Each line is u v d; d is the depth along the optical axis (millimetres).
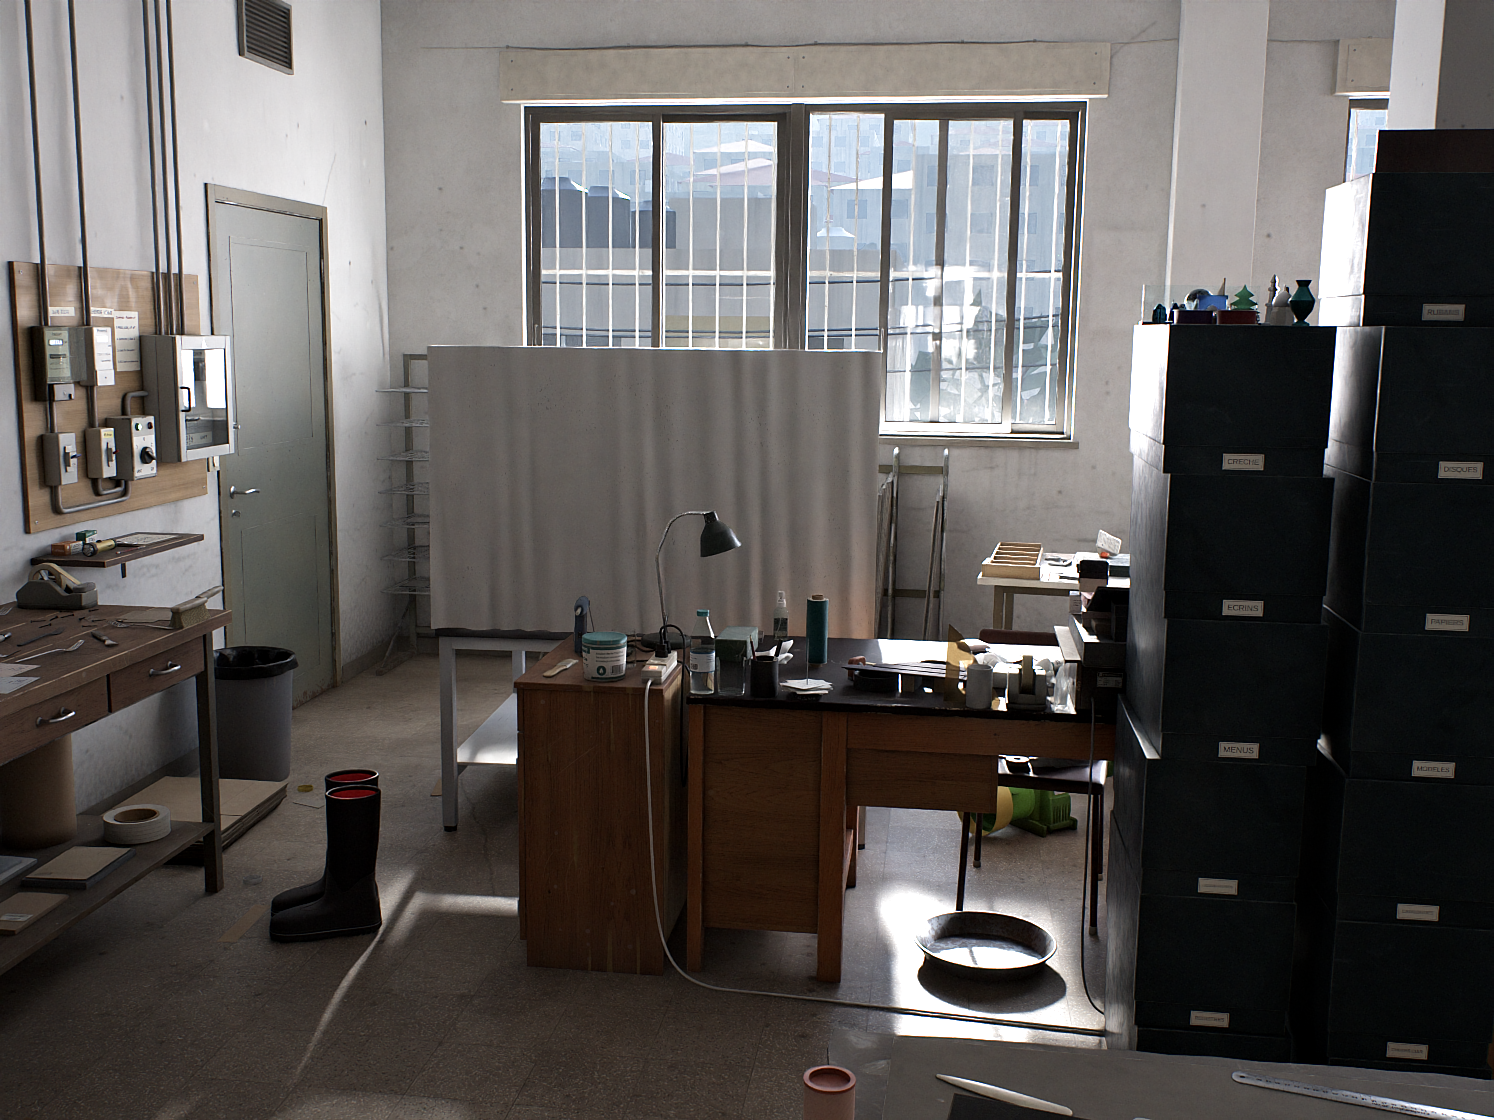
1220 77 6618
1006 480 7162
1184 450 2845
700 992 3811
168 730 5445
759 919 3904
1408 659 2778
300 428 6492
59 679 3517
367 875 4124
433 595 4824
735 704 3764
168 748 5450
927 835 5015
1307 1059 3070
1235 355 2801
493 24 7168
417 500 7593
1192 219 6727
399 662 7422
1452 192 2790
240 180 5858
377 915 4167
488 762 4993
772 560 4704
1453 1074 2887
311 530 6642
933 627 7322
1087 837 3630
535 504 4772
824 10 6944
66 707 3630
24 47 4465
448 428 4738
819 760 3814
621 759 3824
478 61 7205
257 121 5985
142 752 5270
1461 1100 1641
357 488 7145
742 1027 3623
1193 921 2987
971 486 7190
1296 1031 3165
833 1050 1744
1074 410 7067
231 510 5881
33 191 4533
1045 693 3664
